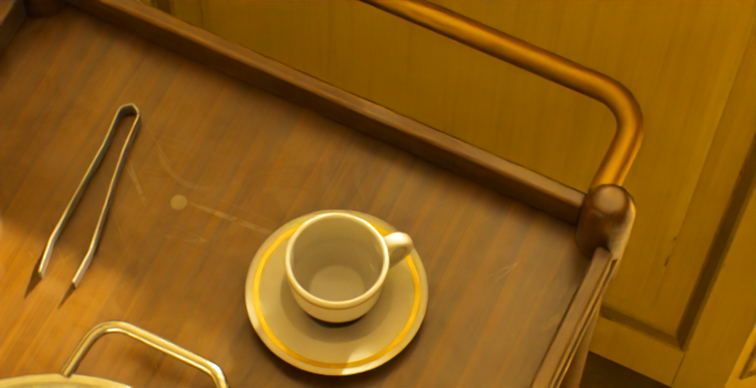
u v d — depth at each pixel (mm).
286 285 1233
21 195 1272
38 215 1265
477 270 1251
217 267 1250
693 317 1721
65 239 1258
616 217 1205
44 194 1272
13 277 1245
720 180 1518
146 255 1253
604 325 1819
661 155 1516
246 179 1279
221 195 1274
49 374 1197
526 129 1580
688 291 1701
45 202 1270
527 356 1224
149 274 1247
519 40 1287
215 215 1267
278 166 1284
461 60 1535
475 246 1259
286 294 1230
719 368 1783
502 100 1558
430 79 1584
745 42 1346
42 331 1228
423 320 1234
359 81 1643
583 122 1528
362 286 1229
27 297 1239
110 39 1328
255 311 1221
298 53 1651
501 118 1584
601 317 1808
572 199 1244
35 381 1196
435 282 1246
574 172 1603
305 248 1214
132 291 1241
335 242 1224
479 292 1244
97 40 1327
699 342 1757
